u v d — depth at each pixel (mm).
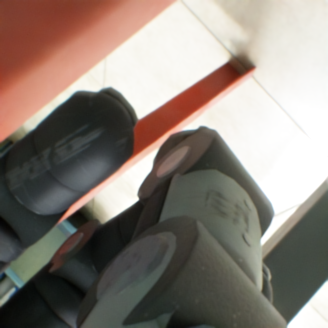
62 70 233
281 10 451
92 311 57
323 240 234
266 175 708
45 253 2393
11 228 92
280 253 229
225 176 79
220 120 690
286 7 444
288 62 496
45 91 239
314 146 569
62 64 229
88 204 2080
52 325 98
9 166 87
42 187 86
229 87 525
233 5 494
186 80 678
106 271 64
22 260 2369
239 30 516
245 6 482
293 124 568
